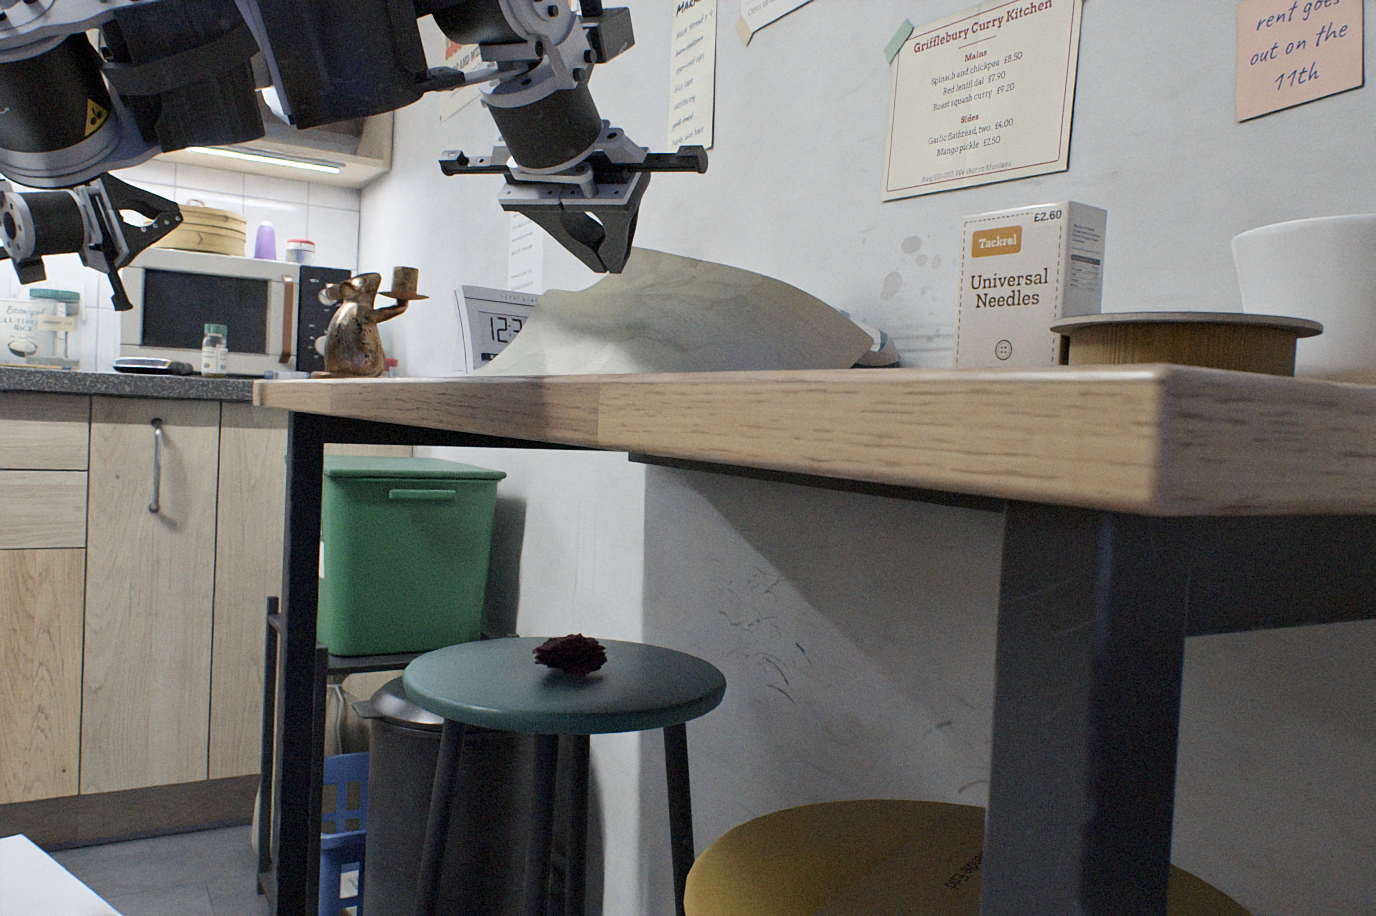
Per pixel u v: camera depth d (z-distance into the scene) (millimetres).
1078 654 241
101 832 2065
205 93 479
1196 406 194
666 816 1288
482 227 1920
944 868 590
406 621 1620
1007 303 364
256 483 2110
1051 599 248
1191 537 251
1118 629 239
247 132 503
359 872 1601
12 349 2244
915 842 625
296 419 1083
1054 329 330
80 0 439
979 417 229
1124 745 242
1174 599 248
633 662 1050
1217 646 681
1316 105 635
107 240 979
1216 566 262
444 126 2132
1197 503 196
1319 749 624
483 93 575
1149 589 243
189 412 2042
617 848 1398
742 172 1179
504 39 543
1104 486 201
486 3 521
